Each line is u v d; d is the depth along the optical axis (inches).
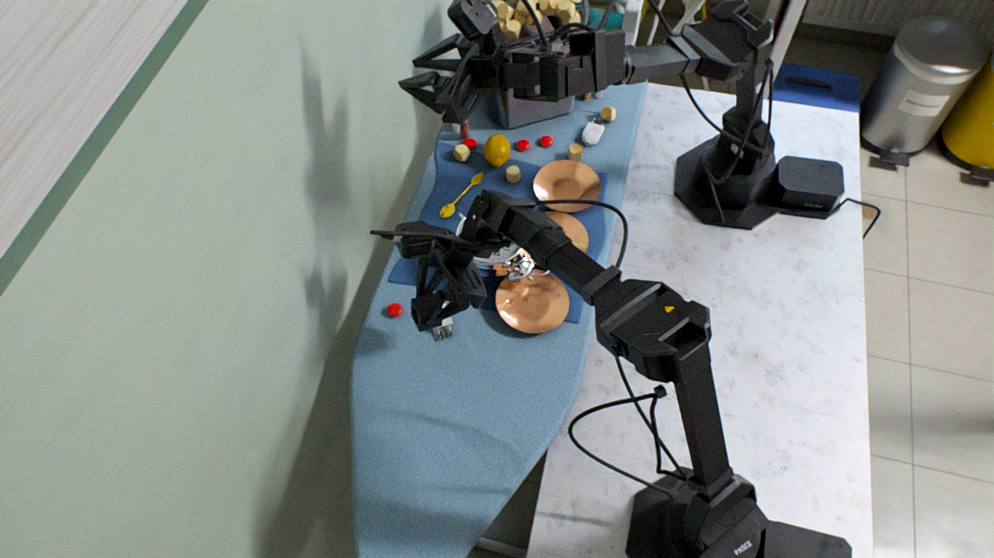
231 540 40.30
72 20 21.81
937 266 90.82
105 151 24.30
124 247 26.28
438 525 41.82
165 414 31.19
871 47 111.02
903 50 89.34
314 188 41.08
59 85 21.85
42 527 25.21
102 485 27.98
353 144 45.32
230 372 36.06
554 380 46.28
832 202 53.54
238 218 33.65
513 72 35.78
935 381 82.99
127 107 24.88
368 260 52.80
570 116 57.85
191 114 28.47
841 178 53.68
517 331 48.12
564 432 46.38
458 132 57.18
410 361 47.16
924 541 74.11
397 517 42.10
